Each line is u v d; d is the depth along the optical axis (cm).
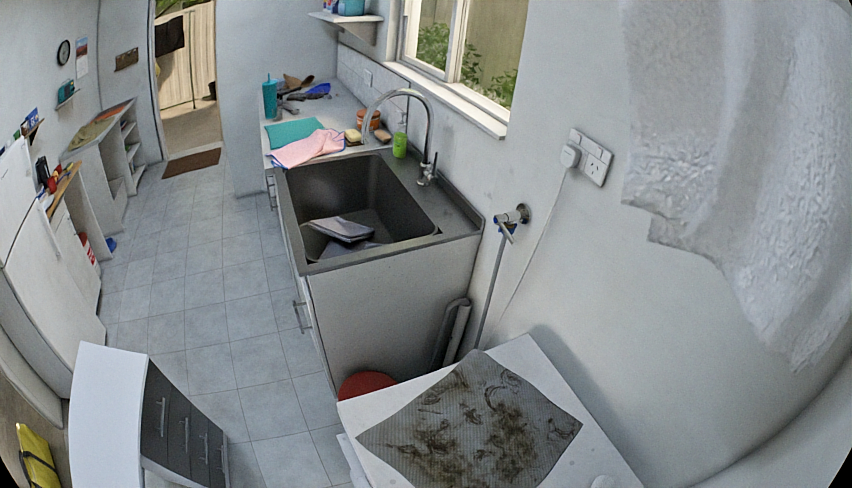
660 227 26.9
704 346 43.7
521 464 56.2
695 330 46.0
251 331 167.3
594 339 72.7
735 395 34.1
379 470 54.2
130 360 66.1
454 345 135.2
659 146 23.2
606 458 55.0
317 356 162.7
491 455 58.2
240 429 121.3
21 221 51.2
